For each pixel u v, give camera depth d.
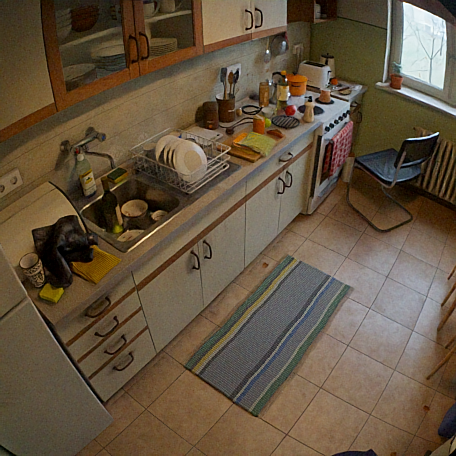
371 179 3.332
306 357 2.021
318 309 2.263
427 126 2.744
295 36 2.772
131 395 1.869
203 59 2.087
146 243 1.502
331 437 1.641
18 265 1.317
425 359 1.919
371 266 2.518
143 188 1.856
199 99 2.223
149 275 1.617
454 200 2.763
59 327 1.228
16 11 0.835
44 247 1.382
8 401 1.055
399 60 2.687
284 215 2.593
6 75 0.954
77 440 1.500
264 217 2.335
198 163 1.761
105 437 1.669
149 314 1.744
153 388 1.904
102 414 1.593
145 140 1.904
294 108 2.333
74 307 1.262
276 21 1.974
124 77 1.360
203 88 2.206
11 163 1.412
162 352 2.078
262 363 2.002
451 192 2.901
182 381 1.937
